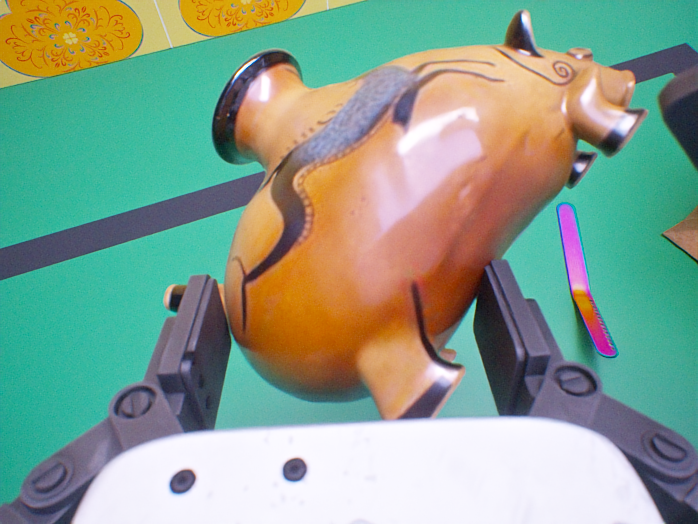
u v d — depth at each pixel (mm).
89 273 497
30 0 577
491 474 88
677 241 492
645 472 111
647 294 469
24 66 632
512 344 130
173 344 131
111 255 508
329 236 137
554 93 150
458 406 420
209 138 589
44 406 430
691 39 656
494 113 140
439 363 148
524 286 477
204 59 664
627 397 421
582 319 442
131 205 540
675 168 546
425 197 135
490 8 704
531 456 90
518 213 150
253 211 156
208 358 144
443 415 417
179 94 630
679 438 111
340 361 144
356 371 146
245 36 687
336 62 654
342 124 146
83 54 645
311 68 649
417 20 695
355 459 91
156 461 93
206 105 618
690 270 481
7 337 464
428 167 136
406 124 138
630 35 664
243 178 556
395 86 144
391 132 138
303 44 675
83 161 575
